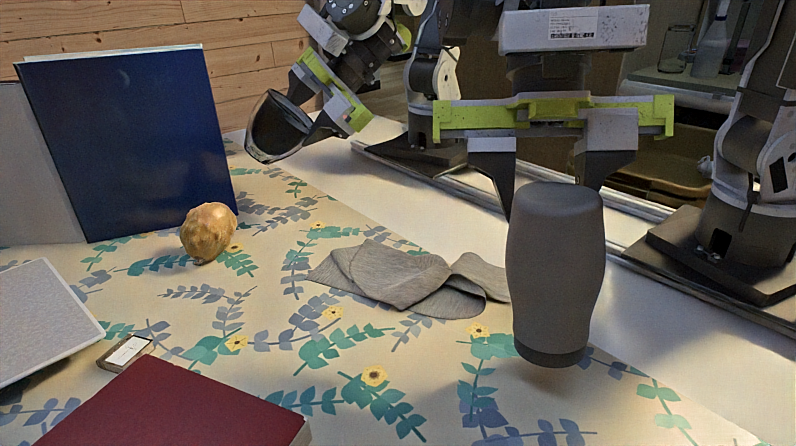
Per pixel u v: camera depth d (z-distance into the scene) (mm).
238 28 997
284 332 481
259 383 423
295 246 626
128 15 860
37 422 392
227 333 481
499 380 419
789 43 415
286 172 847
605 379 417
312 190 778
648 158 1521
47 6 782
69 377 435
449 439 369
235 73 1027
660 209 653
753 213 475
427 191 770
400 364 439
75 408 404
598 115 359
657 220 658
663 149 1540
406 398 405
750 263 496
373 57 641
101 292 547
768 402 395
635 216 680
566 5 352
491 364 436
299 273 571
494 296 513
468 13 350
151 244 639
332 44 576
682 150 1501
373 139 1000
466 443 366
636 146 356
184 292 544
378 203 736
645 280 546
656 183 1142
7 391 422
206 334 481
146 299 534
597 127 359
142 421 360
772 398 399
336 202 737
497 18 357
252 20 1010
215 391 383
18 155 582
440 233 651
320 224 676
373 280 544
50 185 604
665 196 1141
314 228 667
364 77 651
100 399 379
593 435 369
